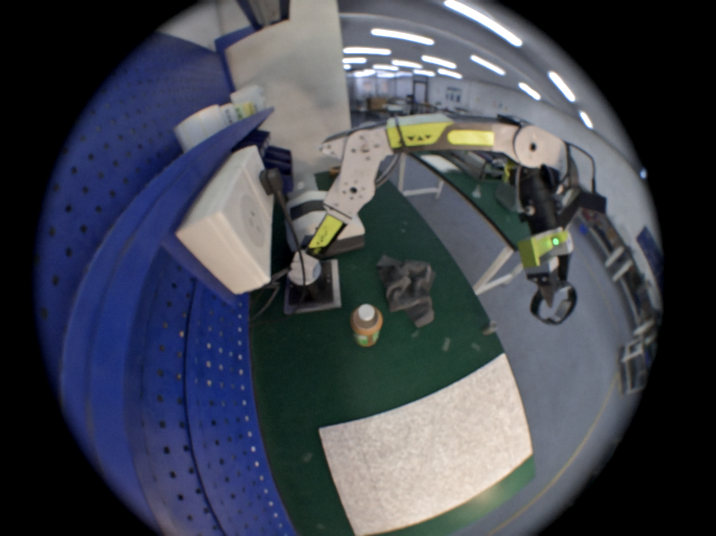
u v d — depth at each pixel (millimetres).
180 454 103
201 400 204
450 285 546
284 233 747
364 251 650
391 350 460
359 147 177
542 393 766
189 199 102
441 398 371
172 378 166
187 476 85
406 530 154
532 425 651
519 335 1089
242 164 136
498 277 1408
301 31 345
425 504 203
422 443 314
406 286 552
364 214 765
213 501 82
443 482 236
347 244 613
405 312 514
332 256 650
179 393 166
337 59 572
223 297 136
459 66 2329
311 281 486
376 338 445
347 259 637
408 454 303
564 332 965
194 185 102
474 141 131
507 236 711
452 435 310
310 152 1121
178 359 193
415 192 1931
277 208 864
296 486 266
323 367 451
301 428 364
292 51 465
